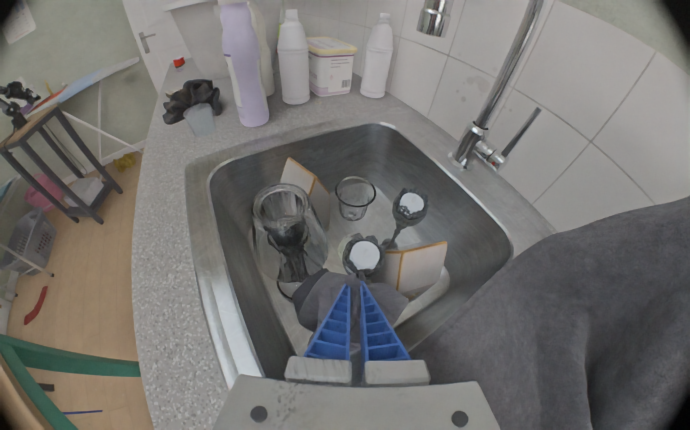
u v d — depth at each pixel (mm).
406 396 65
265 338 231
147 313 184
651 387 61
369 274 267
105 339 787
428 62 391
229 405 58
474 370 172
